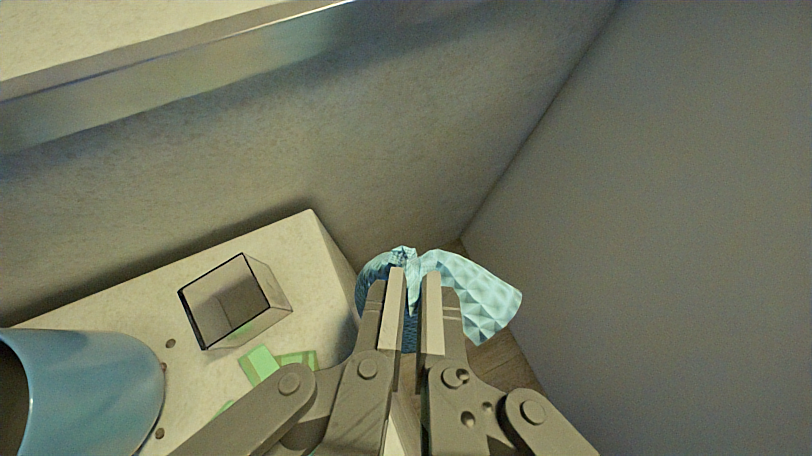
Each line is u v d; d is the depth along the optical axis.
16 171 0.233
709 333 0.422
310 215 0.438
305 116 0.309
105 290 0.400
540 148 0.595
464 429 0.064
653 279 0.472
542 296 0.818
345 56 0.267
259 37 0.217
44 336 0.253
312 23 0.224
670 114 0.361
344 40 0.247
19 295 0.369
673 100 0.352
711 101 0.320
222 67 0.224
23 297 0.375
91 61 0.199
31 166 0.235
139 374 0.304
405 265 0.108
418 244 1.054
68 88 0.194
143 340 0.377
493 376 1.096
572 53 0.414
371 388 0.071
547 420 0.066
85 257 0.358
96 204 0.295
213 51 0.212
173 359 0.369
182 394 0.356
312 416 0.070
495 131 0.526
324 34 0.235
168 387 0.358
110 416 0.265
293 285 0.402
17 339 0.232
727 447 0.467
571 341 0.770
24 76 0.194
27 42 0.206
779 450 0.396
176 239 0.405
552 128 0.545
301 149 0.352
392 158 0.458
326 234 0.503
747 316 0.369
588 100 0.455
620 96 0.408
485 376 1.096
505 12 0.300
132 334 0.379
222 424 0.063
